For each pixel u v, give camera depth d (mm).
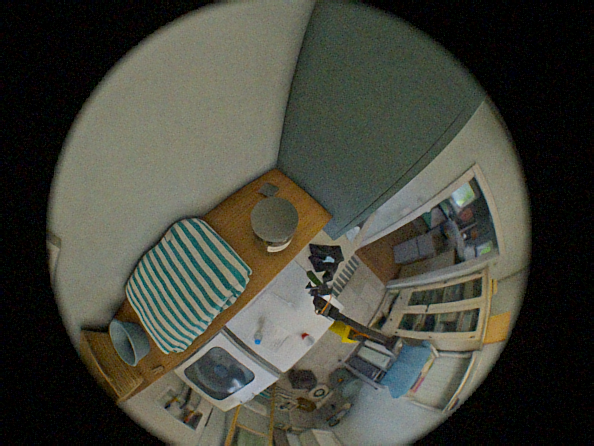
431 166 645
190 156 202
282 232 253
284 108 269
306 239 392
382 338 465
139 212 172
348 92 158
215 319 272
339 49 84
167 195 216
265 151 368
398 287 1793
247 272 284
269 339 783
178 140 156
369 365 1016
